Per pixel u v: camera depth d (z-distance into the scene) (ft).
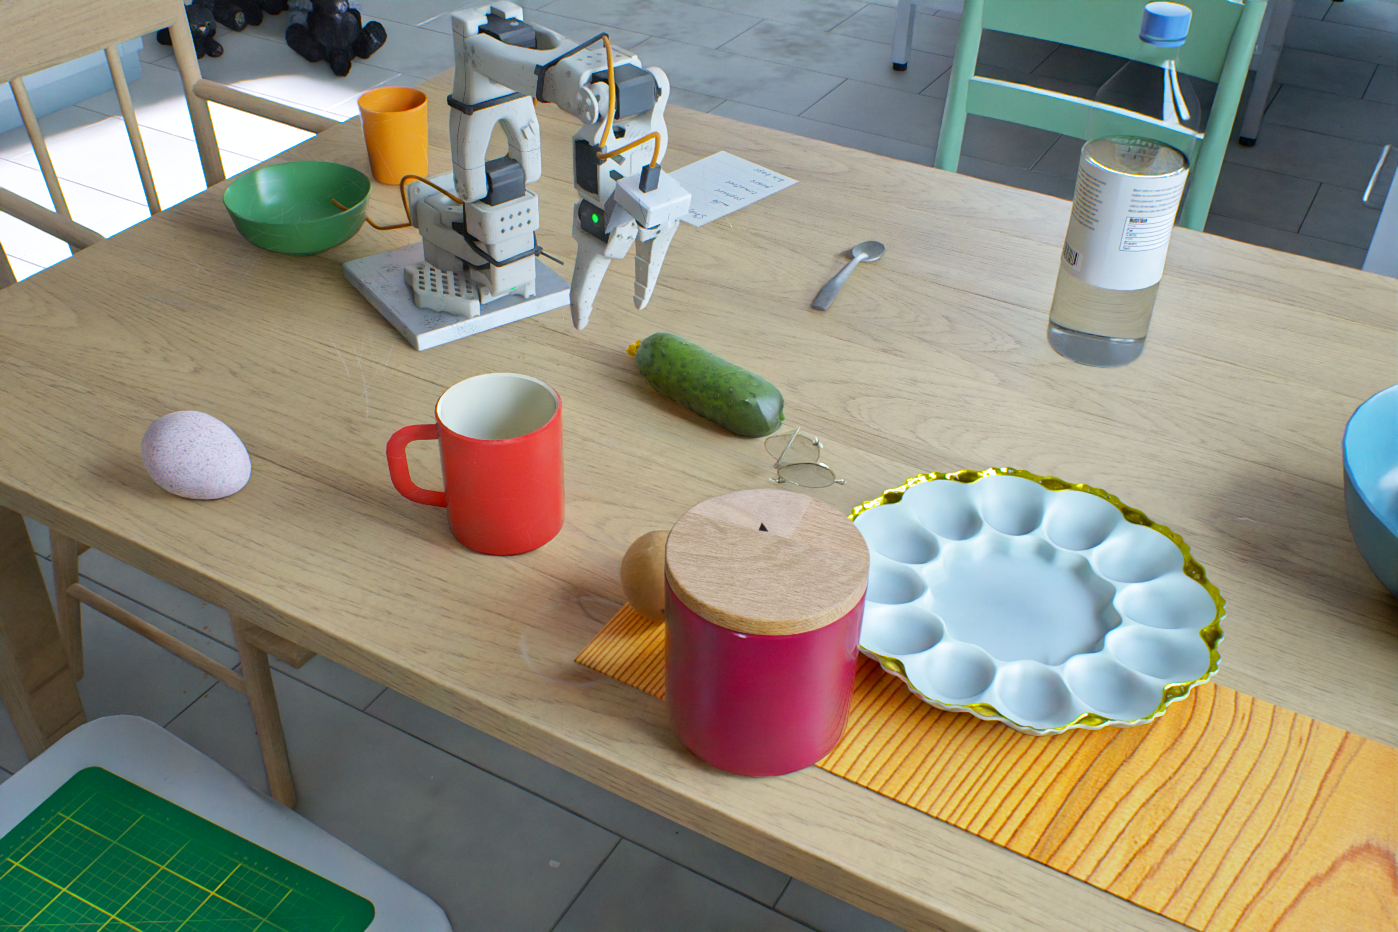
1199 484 3.289
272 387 3.537
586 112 2.937
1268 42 10.524
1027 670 2.681
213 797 3.670
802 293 3.989
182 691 5.993
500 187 3.516
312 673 6.097
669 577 2.381
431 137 4.820
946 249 4.228
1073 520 3.077
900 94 11.719
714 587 2.338
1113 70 12.286
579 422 3.440
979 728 2.635
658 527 3.114
